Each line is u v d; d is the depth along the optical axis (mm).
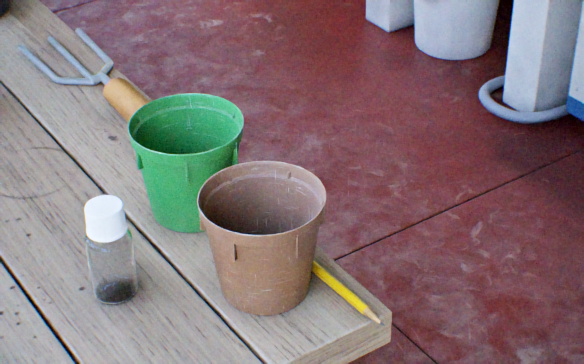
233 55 2991
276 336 799
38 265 870
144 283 850
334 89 2833
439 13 2873
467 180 2491
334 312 819
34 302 839
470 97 2791
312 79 2877
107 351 789
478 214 2385
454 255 2271
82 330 807
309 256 801
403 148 2602
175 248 885
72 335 803
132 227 909
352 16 3174
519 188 2463
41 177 970
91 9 3234
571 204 2410
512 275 2216
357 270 2235
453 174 2511
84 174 973
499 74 2885
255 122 2707
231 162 876
